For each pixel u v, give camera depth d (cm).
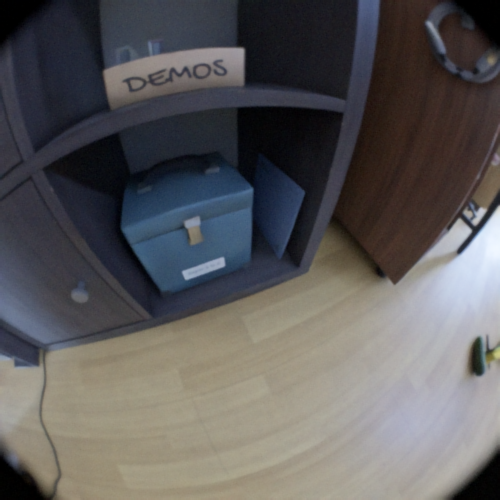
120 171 36.9
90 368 28.9
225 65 15.1
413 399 24.1
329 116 20.9
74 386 24.8
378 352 33.5
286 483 16.6
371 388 28.4
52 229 14.0
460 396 19.2
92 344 32.7
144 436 21.7
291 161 33.4
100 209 23.4
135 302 29.2
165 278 34.6
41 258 15.0
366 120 31.9
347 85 15.7
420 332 34.9
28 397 16.7
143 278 37.9
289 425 25.5
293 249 43.8
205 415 26.6
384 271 41.6
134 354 33.2
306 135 26.8
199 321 39.5
